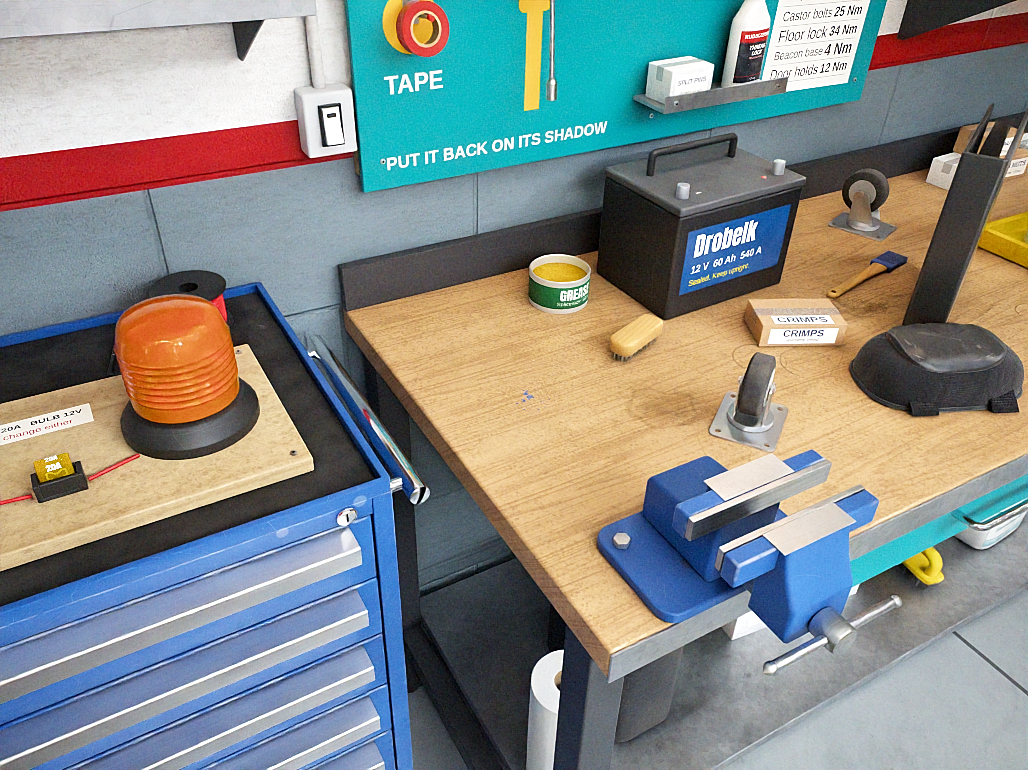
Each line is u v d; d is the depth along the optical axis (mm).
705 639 1595
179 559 761
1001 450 1021
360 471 865
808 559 717
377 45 1050
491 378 1111
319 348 1165
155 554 753
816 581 727
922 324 1127
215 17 767
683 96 1235
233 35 990
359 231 1204
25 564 753
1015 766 1664
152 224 1055
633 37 1232
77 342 1042
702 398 1088
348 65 1075
